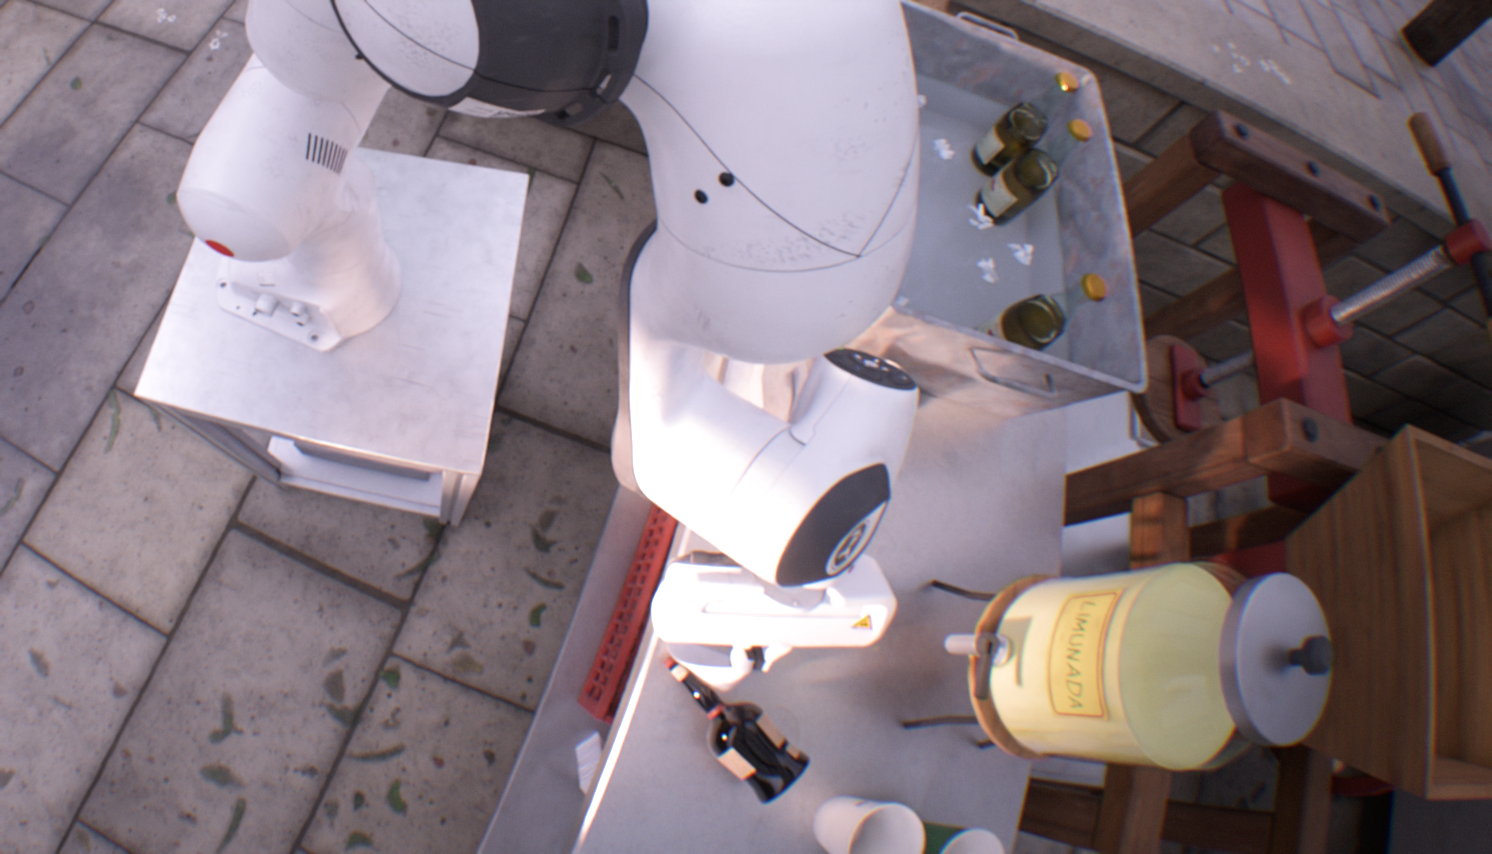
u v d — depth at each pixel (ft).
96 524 4.437
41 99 6.615
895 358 2.225
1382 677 0.819
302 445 4.035
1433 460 1.019
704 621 1.596
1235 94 2.988
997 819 1.487
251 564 4.329
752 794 1.666
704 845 1.587
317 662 3.977
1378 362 3.582
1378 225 1.867
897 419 1.303
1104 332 1.974
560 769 3.122
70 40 7.068
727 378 2.472
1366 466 1.184
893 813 1.448
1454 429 3.385
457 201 2.933
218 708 3.787
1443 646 0.860
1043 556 1.985
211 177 1.534
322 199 1.670
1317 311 1.758
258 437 4.829
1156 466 1.982
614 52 0.716
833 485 1.181
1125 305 1.916
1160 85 3.239
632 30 0.684
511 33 0.678
